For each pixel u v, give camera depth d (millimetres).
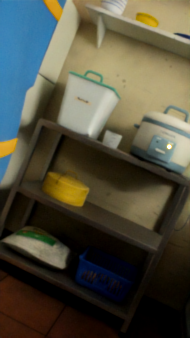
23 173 1535
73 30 1736
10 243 1602
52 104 1860
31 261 1613
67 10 1573
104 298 1549
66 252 1695
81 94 1516
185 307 1727
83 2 1803
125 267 1753
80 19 1761
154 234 1712
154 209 1792
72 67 1831
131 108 1787
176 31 1729
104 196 1834
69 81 1523
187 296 1753
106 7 1632
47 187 1610
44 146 1879
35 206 1905
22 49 475
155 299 1814
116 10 1636
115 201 1826
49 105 1863
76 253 1823
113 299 1552
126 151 1802
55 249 1624
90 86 1503
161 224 1789
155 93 1762
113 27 1723
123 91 1790
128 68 1780
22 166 1533
